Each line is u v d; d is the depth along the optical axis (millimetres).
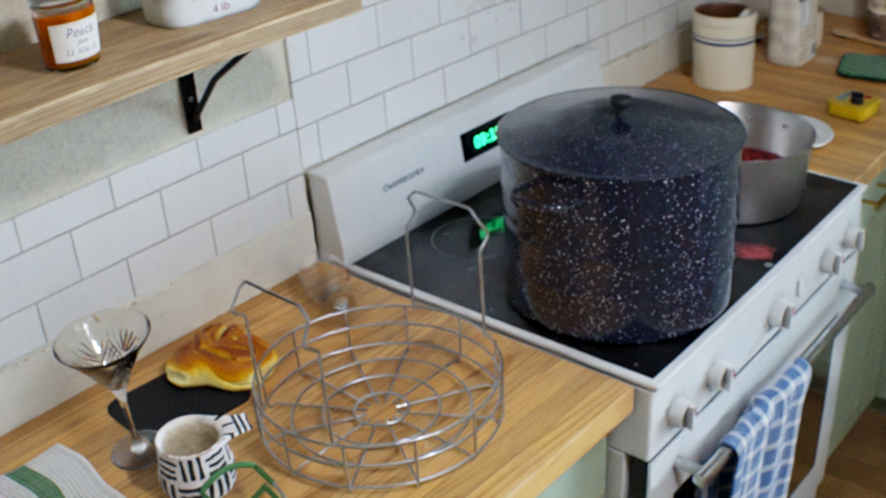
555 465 1259
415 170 1785
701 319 1441
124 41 1224
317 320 1434
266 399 1379
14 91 1091
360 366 1440
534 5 2009
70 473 1280
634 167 1332
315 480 1226
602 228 1355
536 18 2025
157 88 1435
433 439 1301
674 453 1460
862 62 2404
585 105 1507
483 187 1924
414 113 1835
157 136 1457
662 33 2406
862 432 2607
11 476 1280
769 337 1641
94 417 1392
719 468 1447
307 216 1694
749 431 1497
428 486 1222
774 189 1678
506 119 1523
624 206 1334
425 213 1821
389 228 1761
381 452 1286
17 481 1271
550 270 1428
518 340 1494
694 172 1319
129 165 1434
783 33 2404
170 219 1505
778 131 1842
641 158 1347
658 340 1428
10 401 1361
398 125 1813
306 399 1398
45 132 1321
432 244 1745
